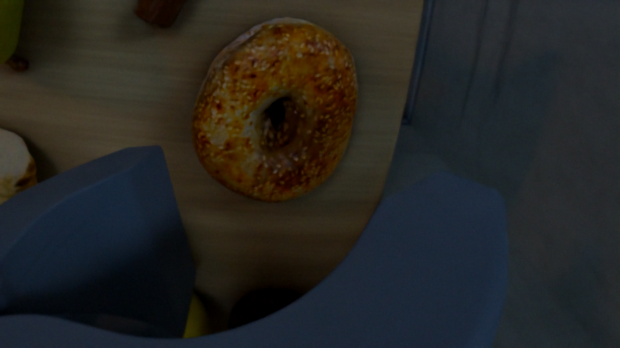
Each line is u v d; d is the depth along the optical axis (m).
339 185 0.228
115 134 0.228
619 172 0.306
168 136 0.226
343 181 0.227
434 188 0.072
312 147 0.187
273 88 0.181
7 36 0.188
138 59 0.215
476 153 0.611
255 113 0.188
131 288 0.100
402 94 0.211
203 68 0.214
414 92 0.872
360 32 0.204
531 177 0.460
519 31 0.525
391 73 0.209
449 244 0.053
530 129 0.479
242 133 0.186
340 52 0.182
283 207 0.234
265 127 0.201
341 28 0.205
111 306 0.093
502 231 0.055
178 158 0.229
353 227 0.235
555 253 0.379
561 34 0.430
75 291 0.083
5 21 0.178
